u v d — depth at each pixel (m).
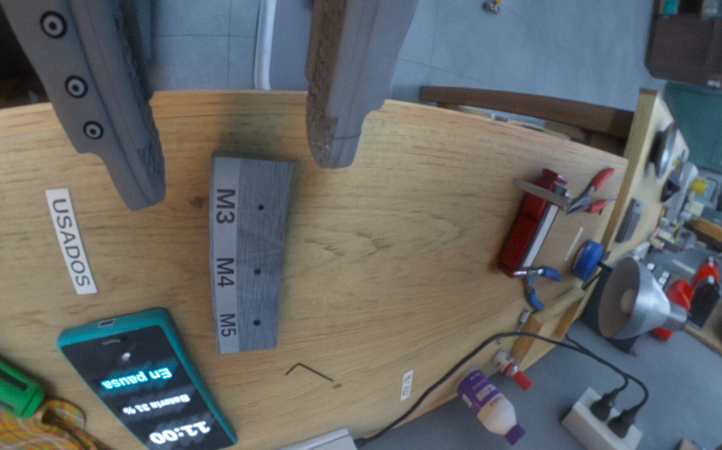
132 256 0.125
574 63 1.470
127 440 0.166
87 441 0.143
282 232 0.144
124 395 0.138
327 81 0.078
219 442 0.197
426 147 0.183
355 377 0.256
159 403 0.153
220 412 0.191
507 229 0.270
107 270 0.120
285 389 0.220
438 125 0.180
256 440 0.235
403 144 0.174
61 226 0.099
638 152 0.414
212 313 0.161
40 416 0.107
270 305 0.159
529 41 1.226
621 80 1.886
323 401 0.251
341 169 0.163
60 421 0.127
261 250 0.143
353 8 0.053
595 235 0.441
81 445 0.137
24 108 0.074
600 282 0.552
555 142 0.254
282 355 0.202
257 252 0.142
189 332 0.158
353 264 0.196
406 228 0.205
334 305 0.204
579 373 0.449
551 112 0.608
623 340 0.494
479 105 0.824
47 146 0.085
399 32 0.061
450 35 1.030
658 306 0.299
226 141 0.127
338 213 0.174
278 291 0.158
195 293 0.151
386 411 0.320
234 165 0.119
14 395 0.090
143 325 0.130
